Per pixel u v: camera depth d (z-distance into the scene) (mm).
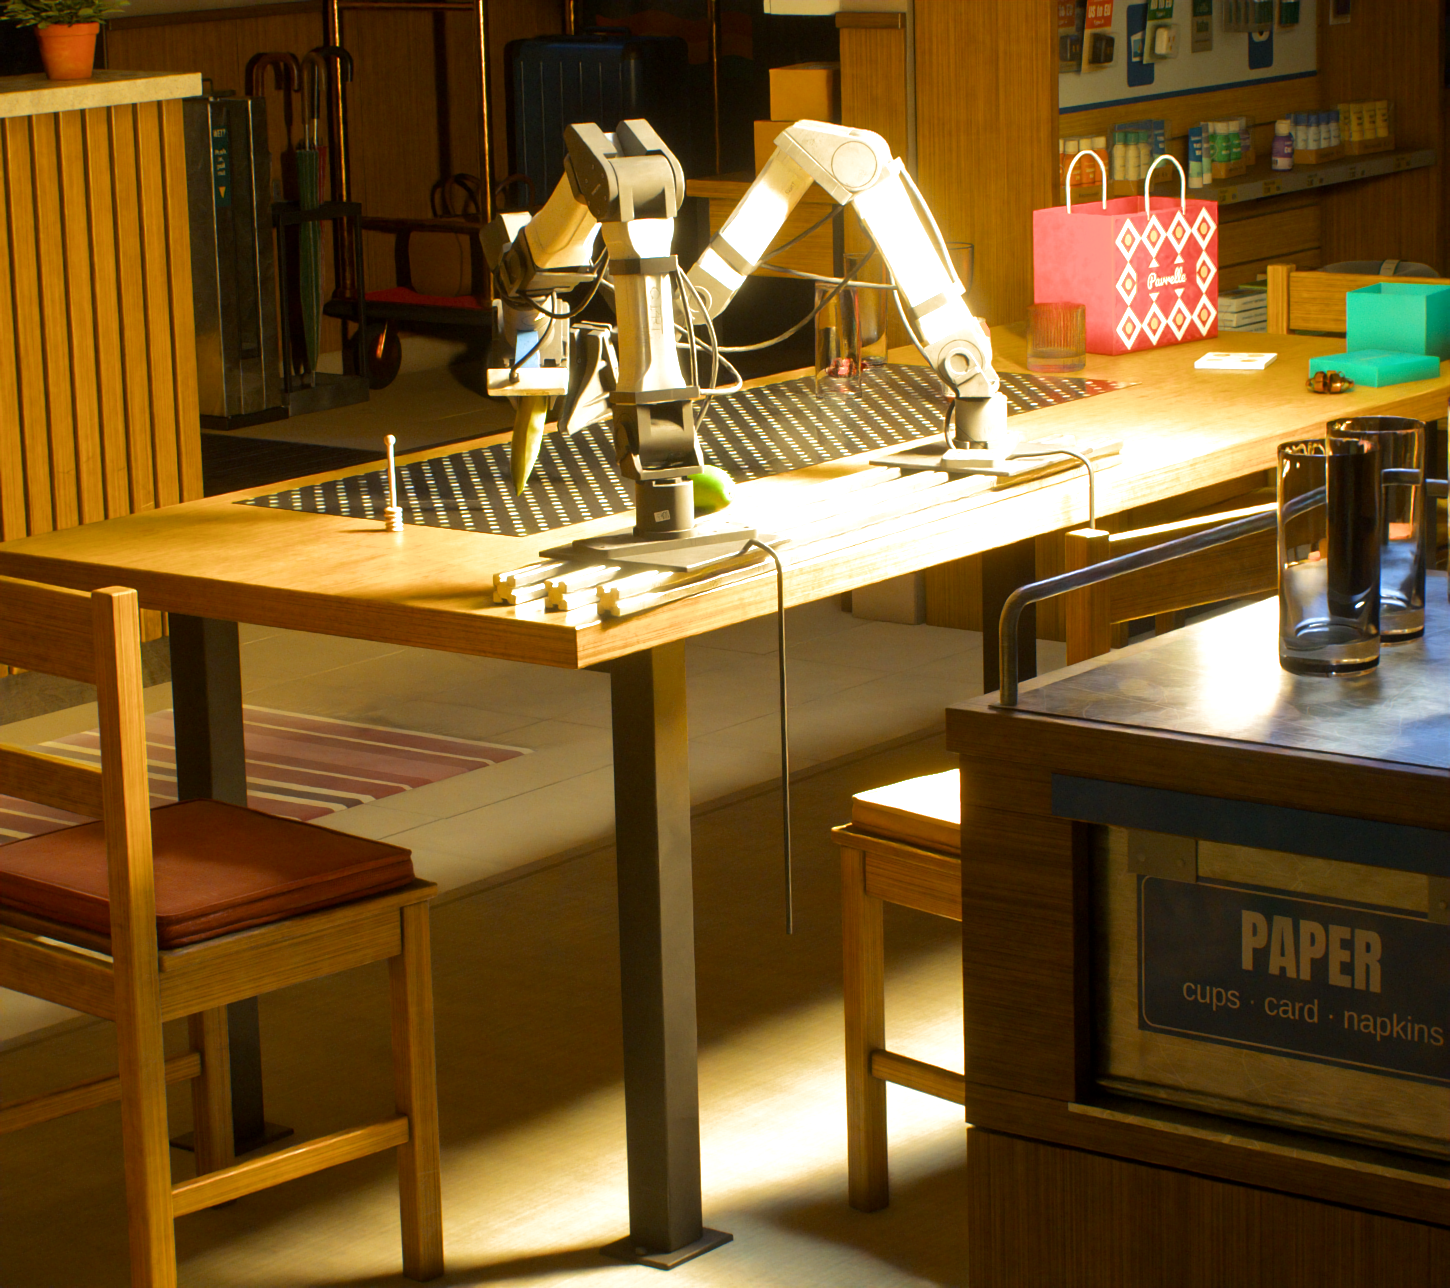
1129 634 7811
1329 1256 2651
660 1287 4537
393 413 10816
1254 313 8106
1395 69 8798
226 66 10830
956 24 7692
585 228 4574
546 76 11421
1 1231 4773
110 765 4197
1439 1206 2594
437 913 6049
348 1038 5463
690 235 11518
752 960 5765
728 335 12101
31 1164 5003
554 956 5813
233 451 10256
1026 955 2757
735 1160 4944
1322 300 6472
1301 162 8533
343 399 10951
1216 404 5569
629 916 4568
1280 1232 2671
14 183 7171
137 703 4190
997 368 5954
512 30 11705
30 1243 4730
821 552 4590
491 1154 4988
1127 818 2686
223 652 4934
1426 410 5637
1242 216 8713
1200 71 8523
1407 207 8838
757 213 4970
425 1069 4533
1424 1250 2607
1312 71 8879
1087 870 2737
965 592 7909
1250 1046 2687
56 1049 5454
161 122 7442
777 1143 5001
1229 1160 2686
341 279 11131
